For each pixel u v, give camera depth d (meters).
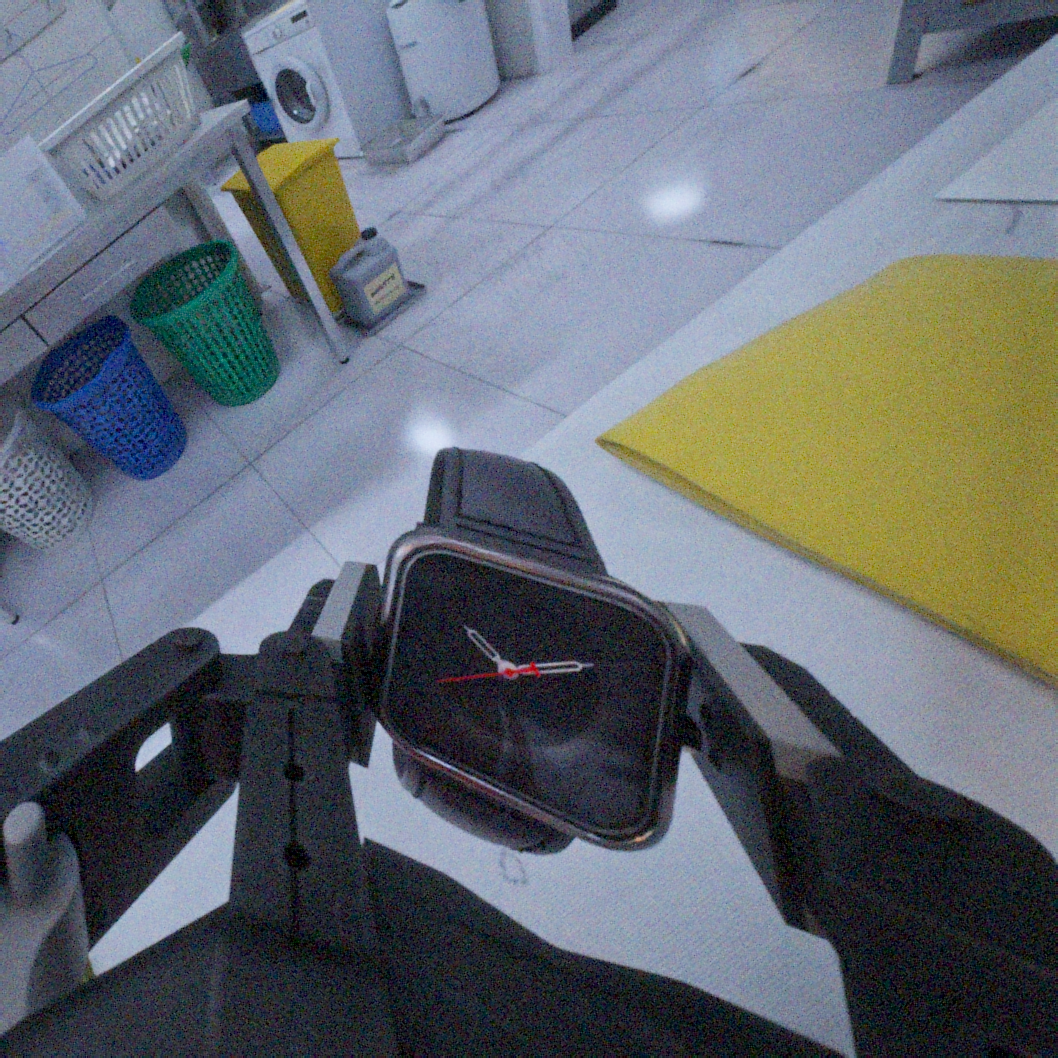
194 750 0.078
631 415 0.190
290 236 1.245
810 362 0.166
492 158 1.814
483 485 0.092
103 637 1.258
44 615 1.441
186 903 0.170
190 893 0.172
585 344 1.076
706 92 1.420
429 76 2.101
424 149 2.137
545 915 0.127
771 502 0.148
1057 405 0.132
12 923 0.051
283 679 0.072
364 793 0.164
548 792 0.073
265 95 3.352
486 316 1.292
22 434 1.432
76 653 1.271
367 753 0.080
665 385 0.201
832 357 0.164
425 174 2.013
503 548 0.080
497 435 1.042
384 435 1.208
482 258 1.460
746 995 0.105
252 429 1.502
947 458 0.137
